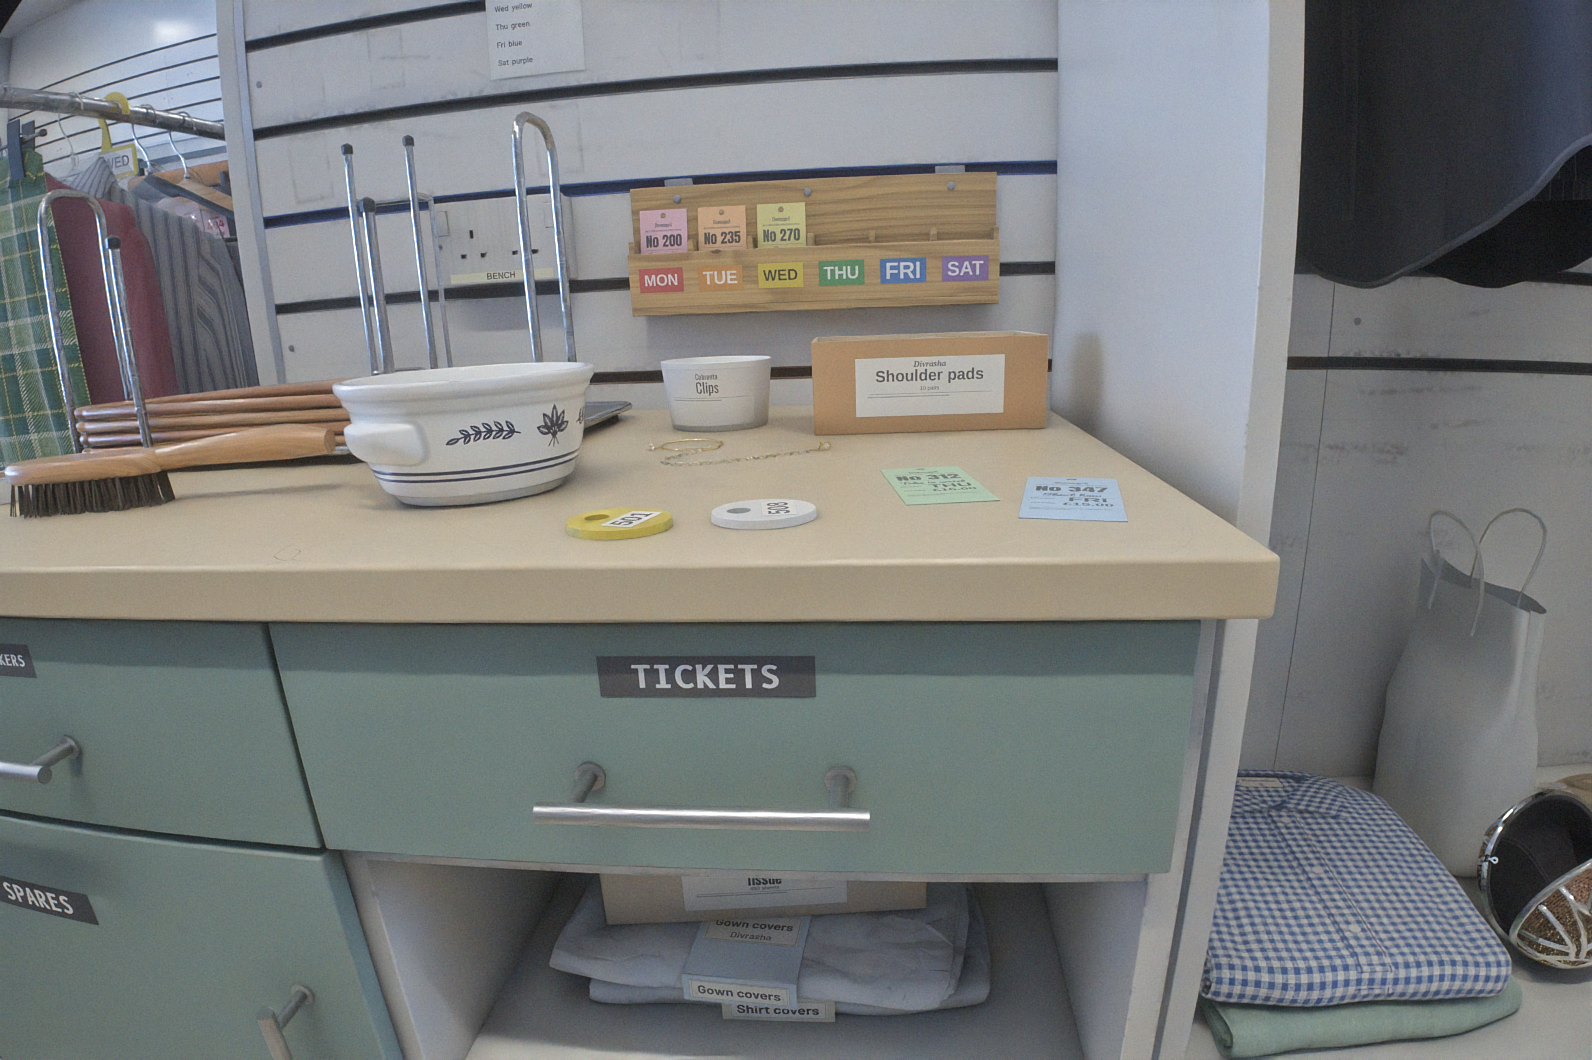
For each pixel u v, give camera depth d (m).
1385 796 0.908
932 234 0.819
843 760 0.380
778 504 0.422
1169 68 0.480
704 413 0.714
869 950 0.576
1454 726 0.786
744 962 0.565
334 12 0.823
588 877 0.731
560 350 0.913
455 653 0.380
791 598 0.347
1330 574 0.919
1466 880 0.779
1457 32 0.391
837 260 0.826
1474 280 0.542
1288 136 0.360
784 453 0.589
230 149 0.871
